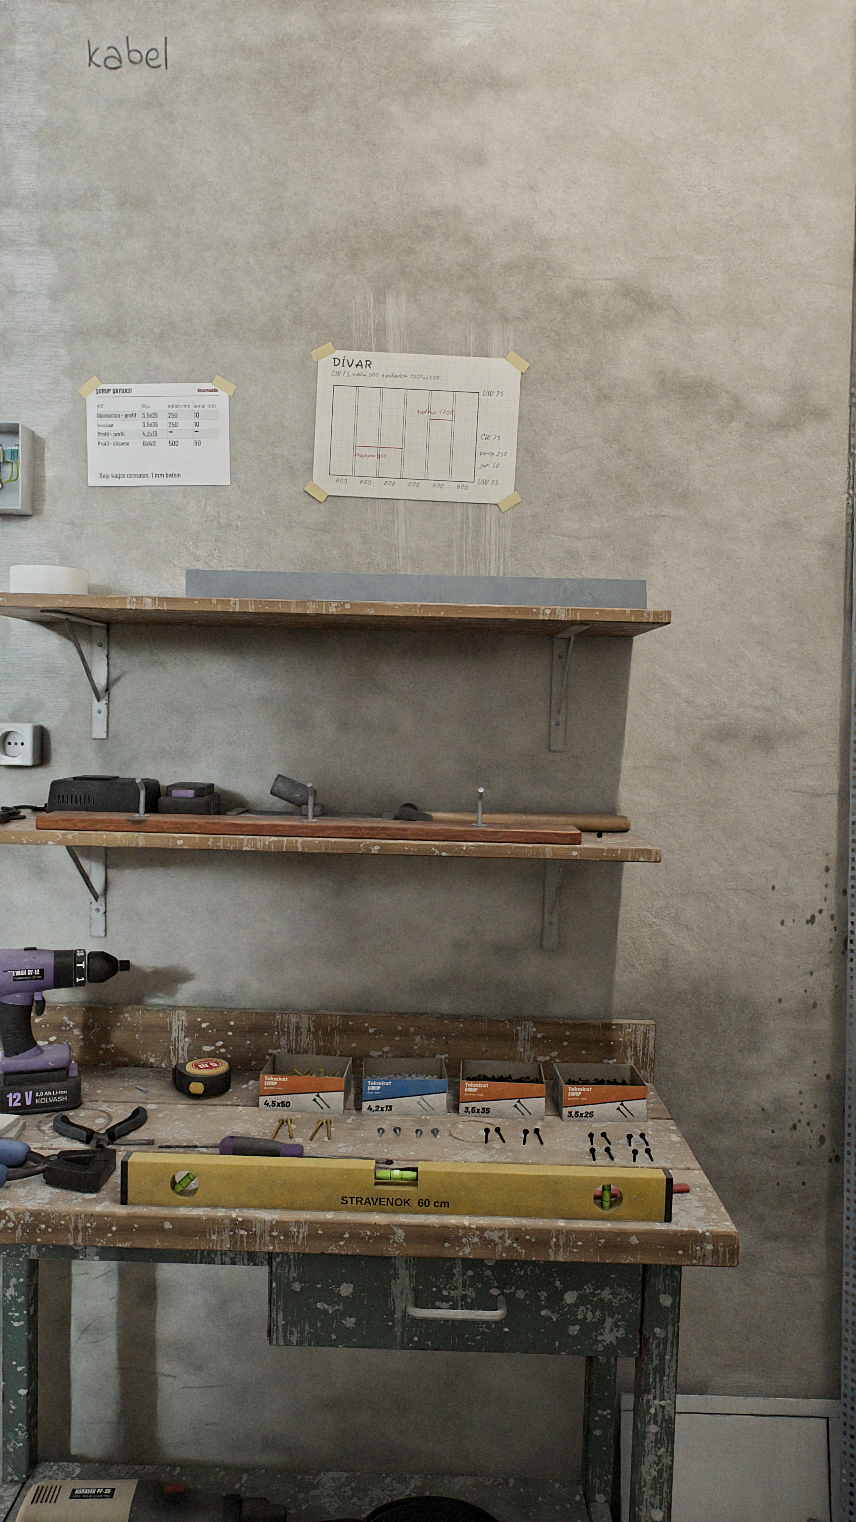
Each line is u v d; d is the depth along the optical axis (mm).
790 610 1496
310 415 1488
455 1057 1510
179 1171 1186
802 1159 1544
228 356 1485
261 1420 1578
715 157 1460
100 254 1478
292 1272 1129
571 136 1461
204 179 1470
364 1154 1244
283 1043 1512
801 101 1455
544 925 1523
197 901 1532
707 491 1488
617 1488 1577
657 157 1461
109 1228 1088
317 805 1429
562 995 1533
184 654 1510
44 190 1474
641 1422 1136
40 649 1512
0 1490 1476
